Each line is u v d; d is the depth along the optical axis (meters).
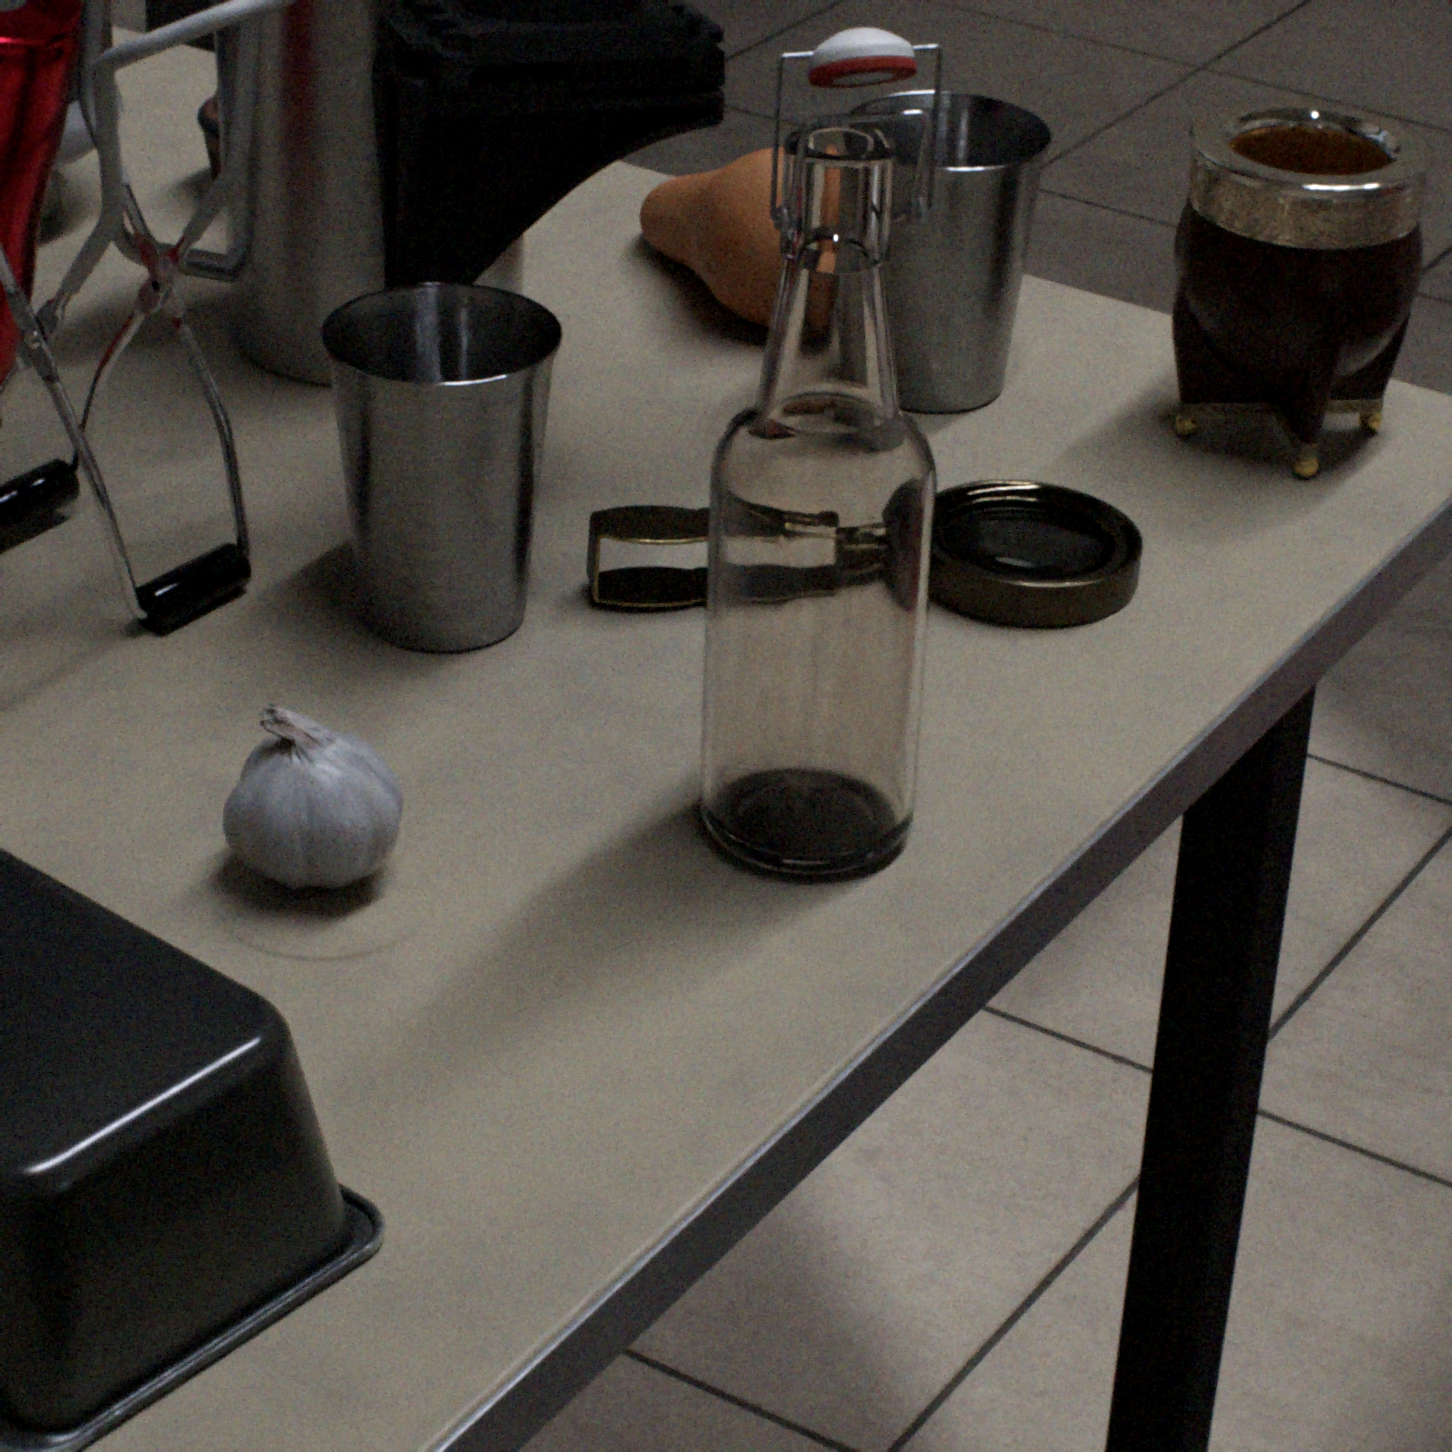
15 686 1.104
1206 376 1.260
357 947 0.989
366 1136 0.916
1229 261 1.213
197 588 1.137
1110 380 1.313
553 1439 1.910
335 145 1.238
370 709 1.098
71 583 1.160
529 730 1.090
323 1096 0.930
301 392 1.285
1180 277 1.239
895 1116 2.165
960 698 1.114
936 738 1.093
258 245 1.274
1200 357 1.256
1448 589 2.755
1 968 0.859
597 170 1.125
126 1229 0.813
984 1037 2.237
